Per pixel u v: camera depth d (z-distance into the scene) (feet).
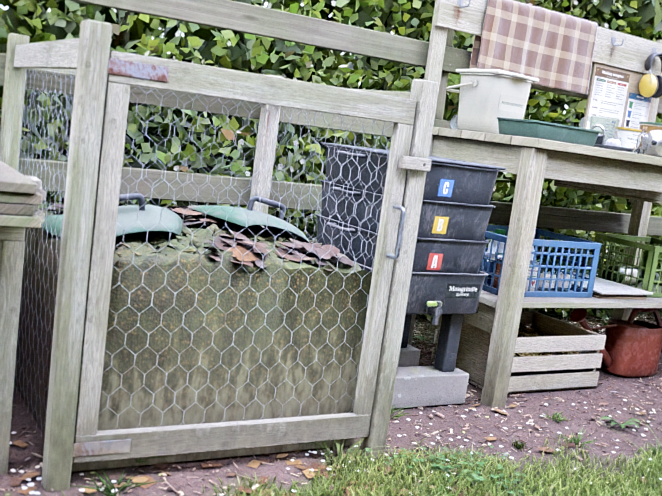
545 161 8.474
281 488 5.910
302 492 6.140
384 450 7.027
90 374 5.630
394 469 6.608
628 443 8.128
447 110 11.702
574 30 10.797
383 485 6.268
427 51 10.073
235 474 6.266
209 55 10.082
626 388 10.229
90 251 5.454
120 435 5.824
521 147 8.621
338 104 6.206
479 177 8.168
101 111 5.307
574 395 9.627
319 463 6.706
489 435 7.887
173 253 6.175
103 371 5.885
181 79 5.564
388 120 6.457
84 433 5.687
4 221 4.721
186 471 6.226
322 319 6.738
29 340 6.844
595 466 7.331
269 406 6.640
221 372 6.364
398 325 6.849
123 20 9.503
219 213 7.349
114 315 5.849
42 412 6.528
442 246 8.094
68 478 5.658
